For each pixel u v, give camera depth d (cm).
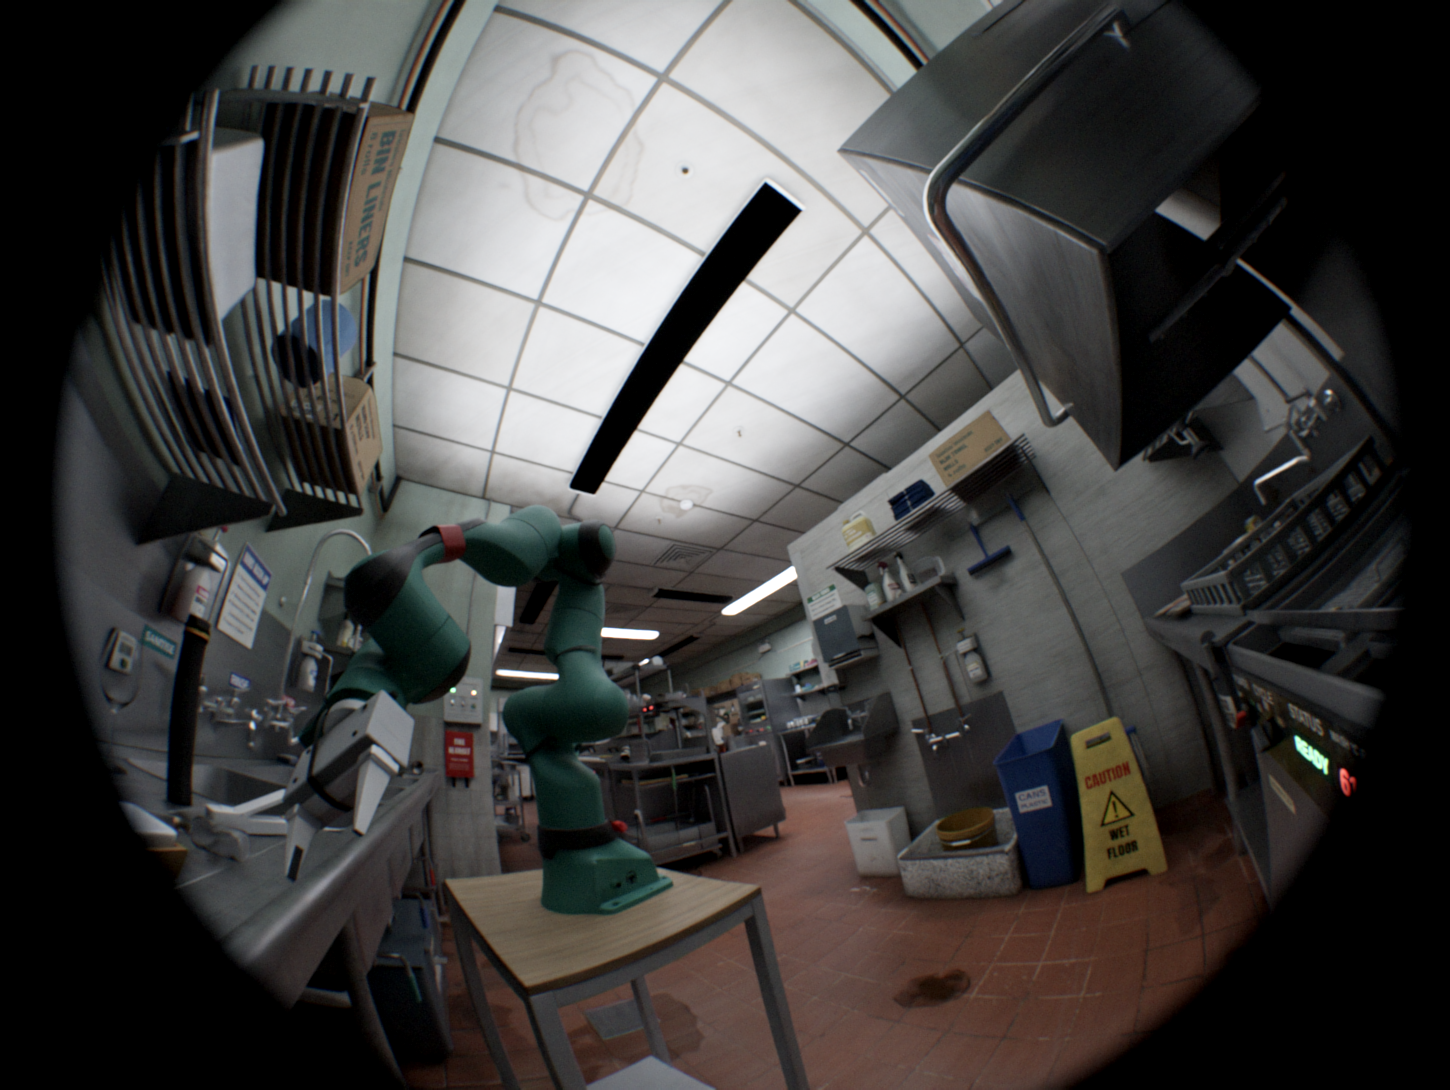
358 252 47.0
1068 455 141.7
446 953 56.1
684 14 62.8
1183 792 55.1
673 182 125.2
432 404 186.8
